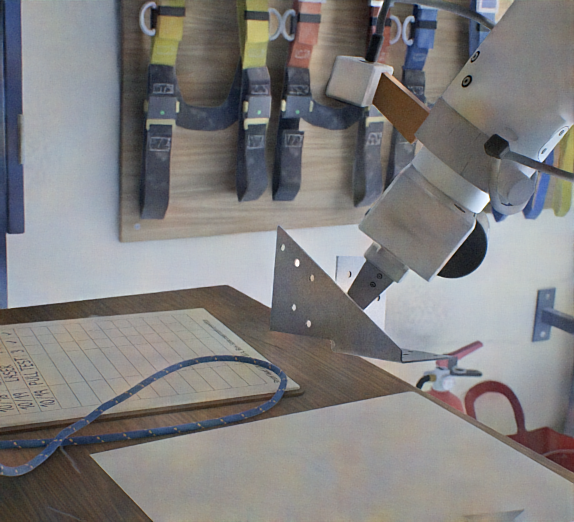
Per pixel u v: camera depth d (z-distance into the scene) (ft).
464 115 1.927
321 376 2.688
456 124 1.934
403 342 7.444
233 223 6.326
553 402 8.544
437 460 2.209
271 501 1.984
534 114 1.892
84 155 5.752
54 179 5.694
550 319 8.044
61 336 2.834
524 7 1.892
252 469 2.117
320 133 6.504
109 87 5.729
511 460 2.230
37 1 5.391
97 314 3.109
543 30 1.856
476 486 2.097
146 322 3.000
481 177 1.935
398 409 2.483
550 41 1.852
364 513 1.957
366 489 2.056
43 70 5.503
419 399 2.555
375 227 1.922
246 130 5.985
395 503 2.004
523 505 2.026
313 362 2.792
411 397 2.566
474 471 2.166
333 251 6.882
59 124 5.628
